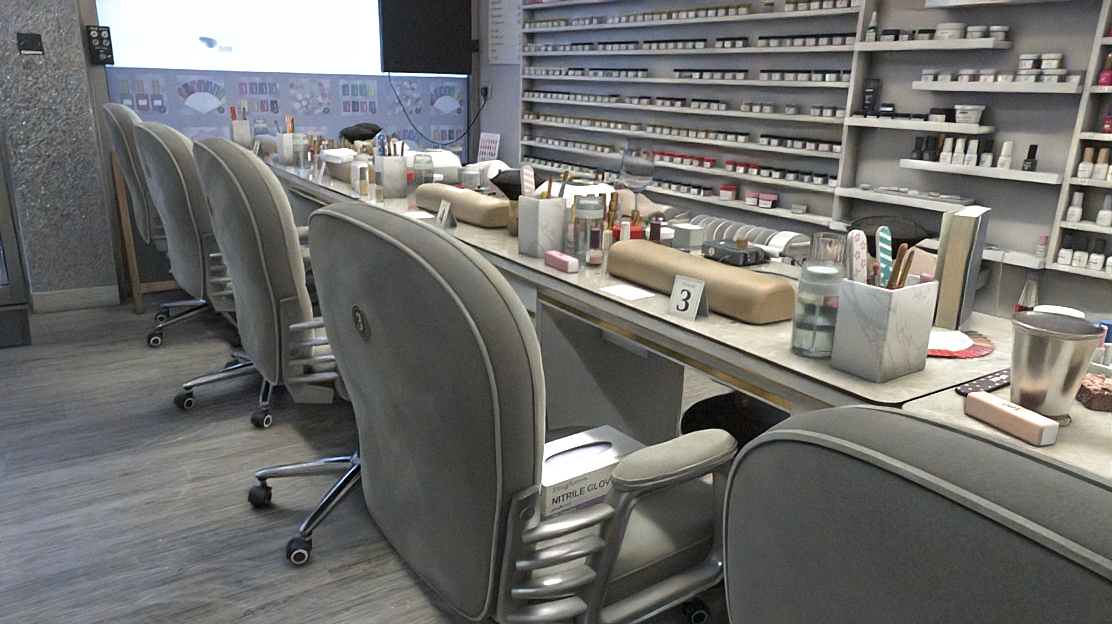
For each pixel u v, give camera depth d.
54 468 2.374
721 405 1.787
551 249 1.689
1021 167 2.327
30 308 3.884
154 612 1.764
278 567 1.926
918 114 2.471
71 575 1.886
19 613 1.758
